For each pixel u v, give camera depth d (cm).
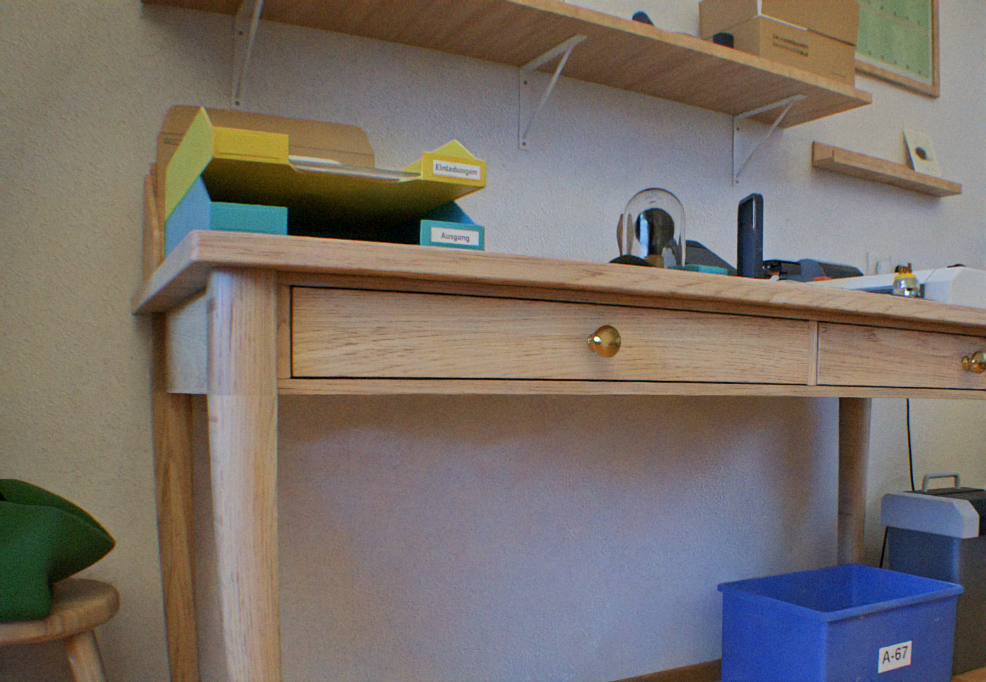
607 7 164.4
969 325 132.8
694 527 187.5
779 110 179.1
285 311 78.9
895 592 188.4
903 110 214.1
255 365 76.3
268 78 131.2
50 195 115.5
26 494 100.8
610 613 177.4
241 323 75.3
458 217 91.2
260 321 76.2
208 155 73.1
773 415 197.5
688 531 186.7
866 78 205.8
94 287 120.4
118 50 118.2
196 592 132.6
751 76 159.1
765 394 112.7
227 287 74.3
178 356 106.8
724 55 150.3
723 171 183.7
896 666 165.8
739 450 192.7
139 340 124.8
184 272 77.2
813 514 207.3
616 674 179.5
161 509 120.5
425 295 86.2
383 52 141.2
